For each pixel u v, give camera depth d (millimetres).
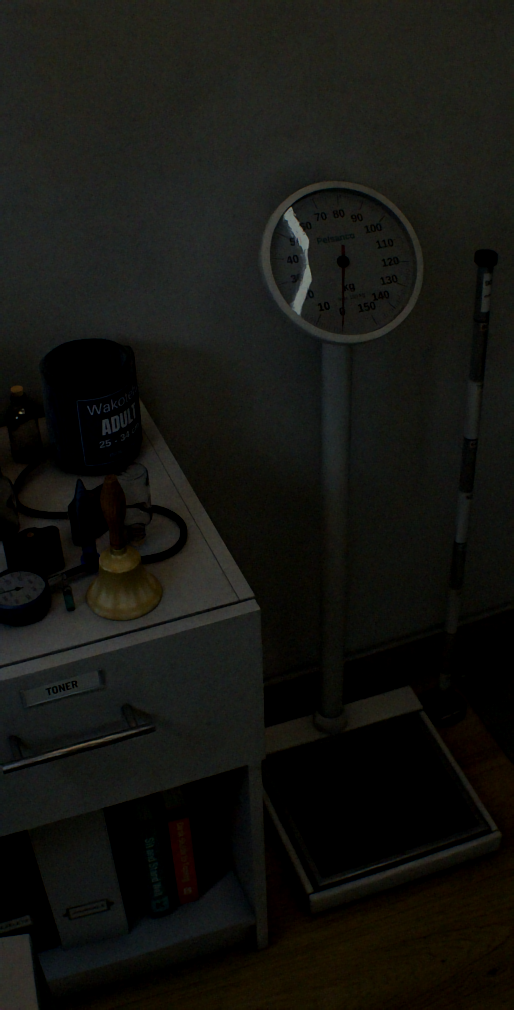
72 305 1498
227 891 1702
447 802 1865
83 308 1507
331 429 1624
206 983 1677
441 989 1653
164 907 1655
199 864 1743
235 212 1506
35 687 1206
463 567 1893
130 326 1548
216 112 1414
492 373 1832
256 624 1271
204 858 1751
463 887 1801
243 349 1636
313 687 2089
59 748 1219
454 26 1455
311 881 1805
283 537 1868
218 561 1319
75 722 1257
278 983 1675
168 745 1334
